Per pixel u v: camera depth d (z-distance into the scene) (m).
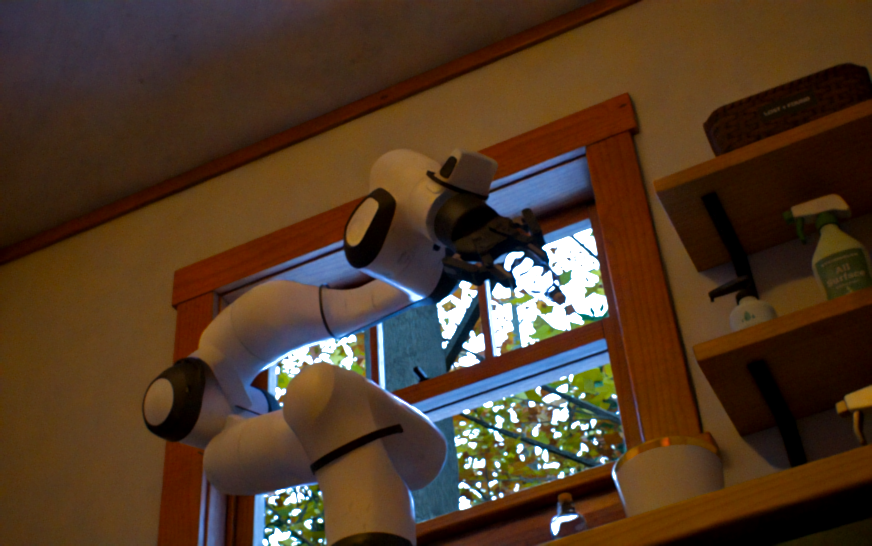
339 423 1.680
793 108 2.143
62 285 3.069
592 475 2.086
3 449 2.814
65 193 3.122
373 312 1.927
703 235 2.219
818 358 1.927
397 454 1.750
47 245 3.182
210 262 2.847
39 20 2.756
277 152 3.014
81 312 2.978
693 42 2.636
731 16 2.633
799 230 2.101
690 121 2.512
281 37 2.833
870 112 2.043
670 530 1.298
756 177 2.126
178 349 2.729
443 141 2.787
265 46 2.848
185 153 3.057
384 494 1.649
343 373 1.712
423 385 2.510
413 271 1.825
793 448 2.007
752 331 1.900
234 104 2.960
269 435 1.821
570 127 2.610
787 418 2.023
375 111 2.947
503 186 2.625
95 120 2.965
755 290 2.209
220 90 2.928
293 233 2.784
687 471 1.472
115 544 2.509
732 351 1.900
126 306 2.921
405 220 1.791
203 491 2.473
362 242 1.789
